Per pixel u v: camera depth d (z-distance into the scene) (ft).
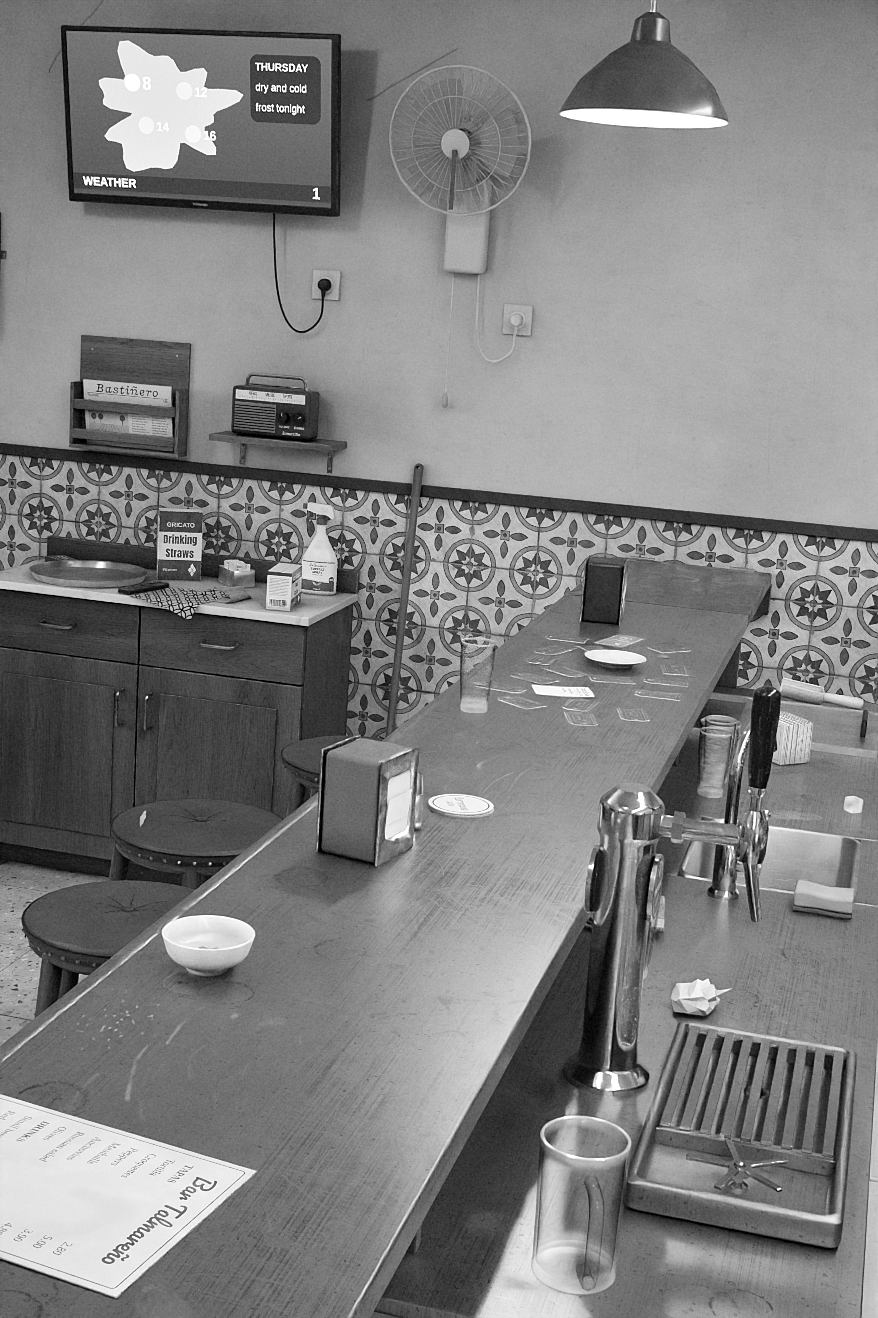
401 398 16.676
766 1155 6.178
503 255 16.156
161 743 16.430
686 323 15.825
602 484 16.309
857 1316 5.328
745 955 8.194
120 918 9.365
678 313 15.827
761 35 15.191
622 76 9.661
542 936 6.648
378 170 16.321
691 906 8.802
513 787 8.585
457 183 15.685
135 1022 5.661
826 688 16.105
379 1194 4.706
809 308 15.512
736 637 12.822
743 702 13.304
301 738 16.121
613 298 15.959
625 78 9.651
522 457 16.466
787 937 8.463
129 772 16.595
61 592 16.375
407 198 16.297
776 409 15.754
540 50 15.719
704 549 16.167
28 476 17.894
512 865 7.435
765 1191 5.996
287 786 16.177
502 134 15.368
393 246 16.419
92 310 17.360
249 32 15.784
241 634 16.014
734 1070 6.918
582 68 15.650
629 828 6.493
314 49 15.666
